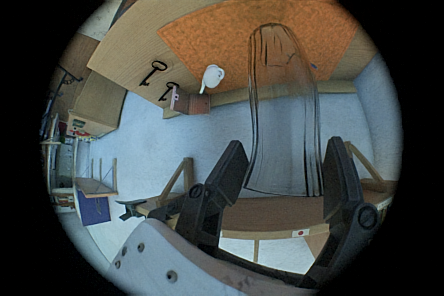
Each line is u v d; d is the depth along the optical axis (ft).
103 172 2.436
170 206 0.203
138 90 1.147
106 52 0.513
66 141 10.948
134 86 1.059
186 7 0.398
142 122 1.992
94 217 1.526
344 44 0.442
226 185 0.215
